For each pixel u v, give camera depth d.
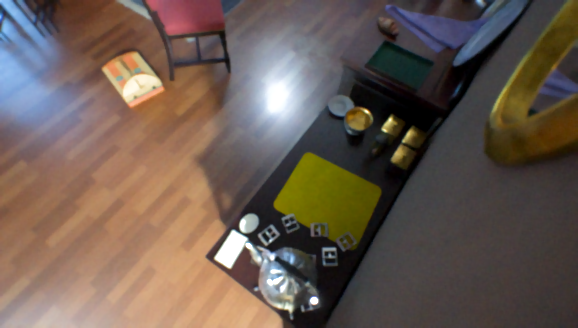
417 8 1.392
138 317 1.584
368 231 1.054
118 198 1.876
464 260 0.341
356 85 1.315
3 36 2.469
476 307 0.268
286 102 2.258
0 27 2.357
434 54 1.260
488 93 0.745
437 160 0.840
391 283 0.550
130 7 2.677
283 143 2.095
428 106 1.167
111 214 1.829
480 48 1.112
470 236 0.364
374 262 0.808
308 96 2.291
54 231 1.772
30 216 1.807
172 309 1.607
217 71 2.374
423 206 0.673
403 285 0.482
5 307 1.585
